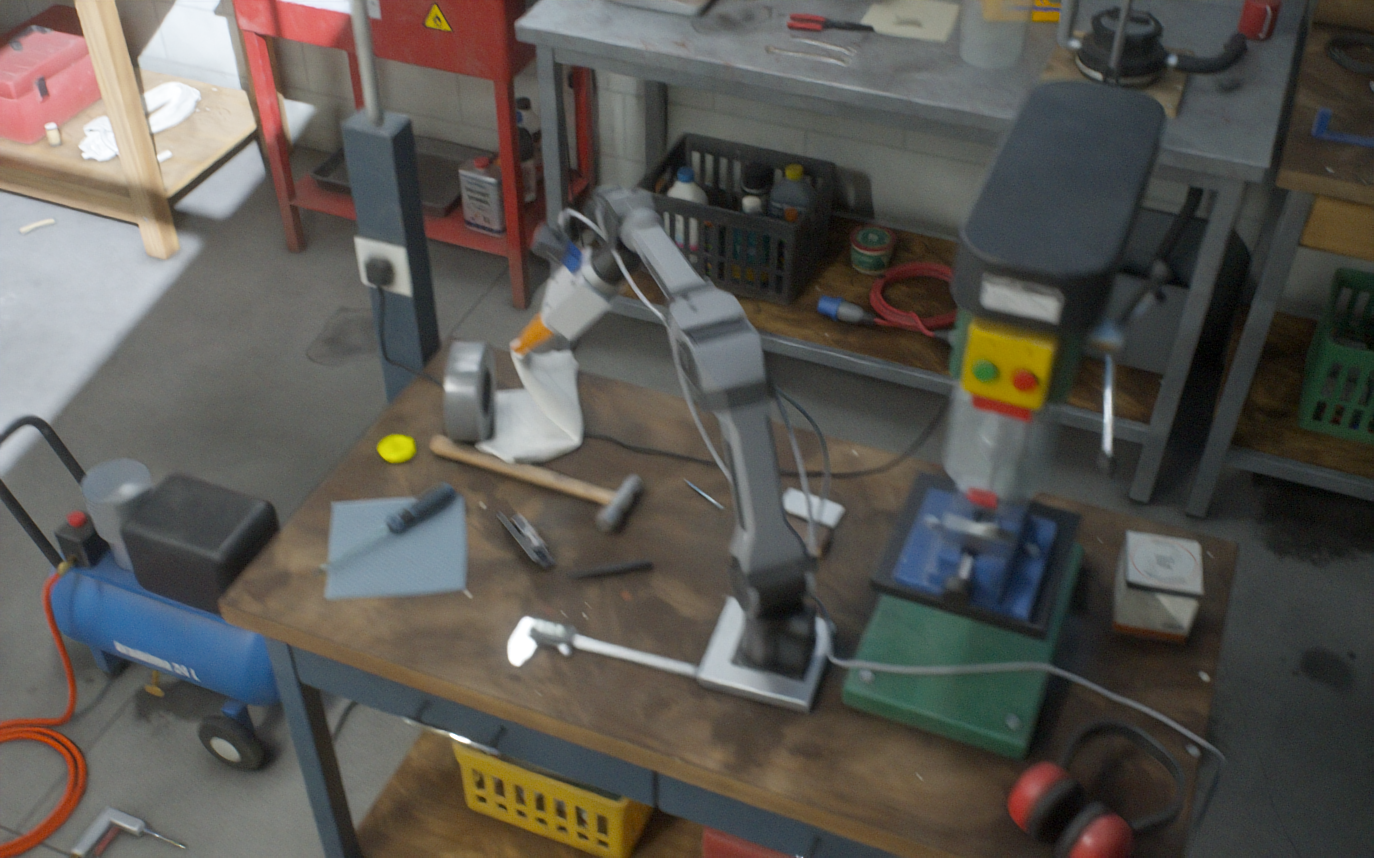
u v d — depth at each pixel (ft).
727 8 10.240
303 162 14.367
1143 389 10.654
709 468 6.879
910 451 6.583
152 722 9.269
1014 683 5.764
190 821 8.719
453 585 6.325
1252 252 11.319
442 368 7.455
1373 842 8.558
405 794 8.079
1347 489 9.970
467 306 12.567
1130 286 10.419
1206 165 8.769
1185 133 8.912
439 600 6.267
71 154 13.371
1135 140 5.005
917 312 11.373
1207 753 9.038
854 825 5.449
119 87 11.985
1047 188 4.780
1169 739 5.697
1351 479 9.935
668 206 11.259
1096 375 10.779
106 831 8.638
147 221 12.881
